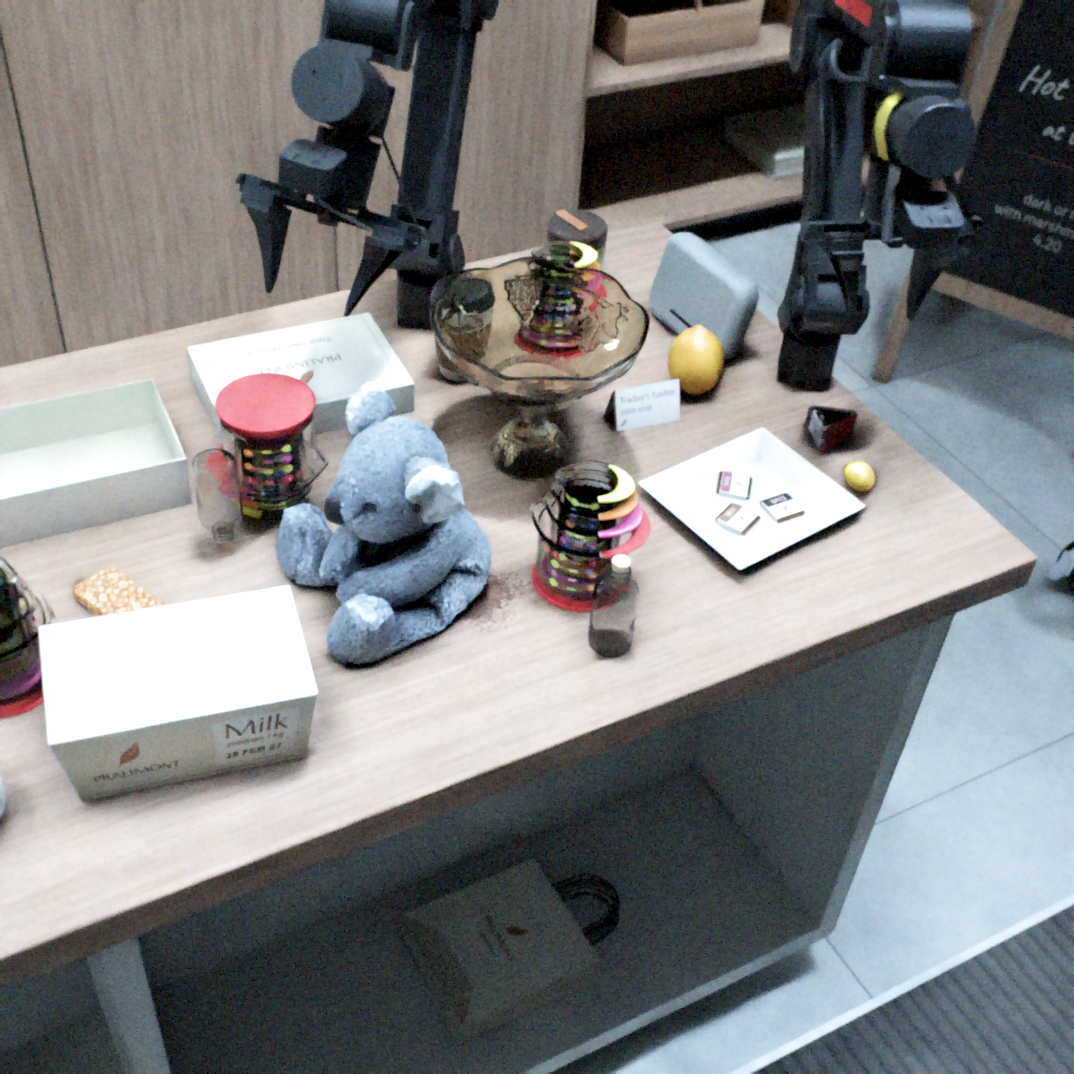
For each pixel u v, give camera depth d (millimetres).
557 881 1836
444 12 1417
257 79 2477
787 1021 1846
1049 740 2238
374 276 1258
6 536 1261
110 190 2475
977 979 1910
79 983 1604
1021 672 2345
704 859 1877
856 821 1653
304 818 1072
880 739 1559
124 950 1102
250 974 1709
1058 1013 1881
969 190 2709
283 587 1131
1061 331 2710
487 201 2892
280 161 1136
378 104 1174
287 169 1136
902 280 3252
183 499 1319
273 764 1108
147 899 1012
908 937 1953
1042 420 2880
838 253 1251
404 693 1171
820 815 1722
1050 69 2555
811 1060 1807
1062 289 2687
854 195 1432
